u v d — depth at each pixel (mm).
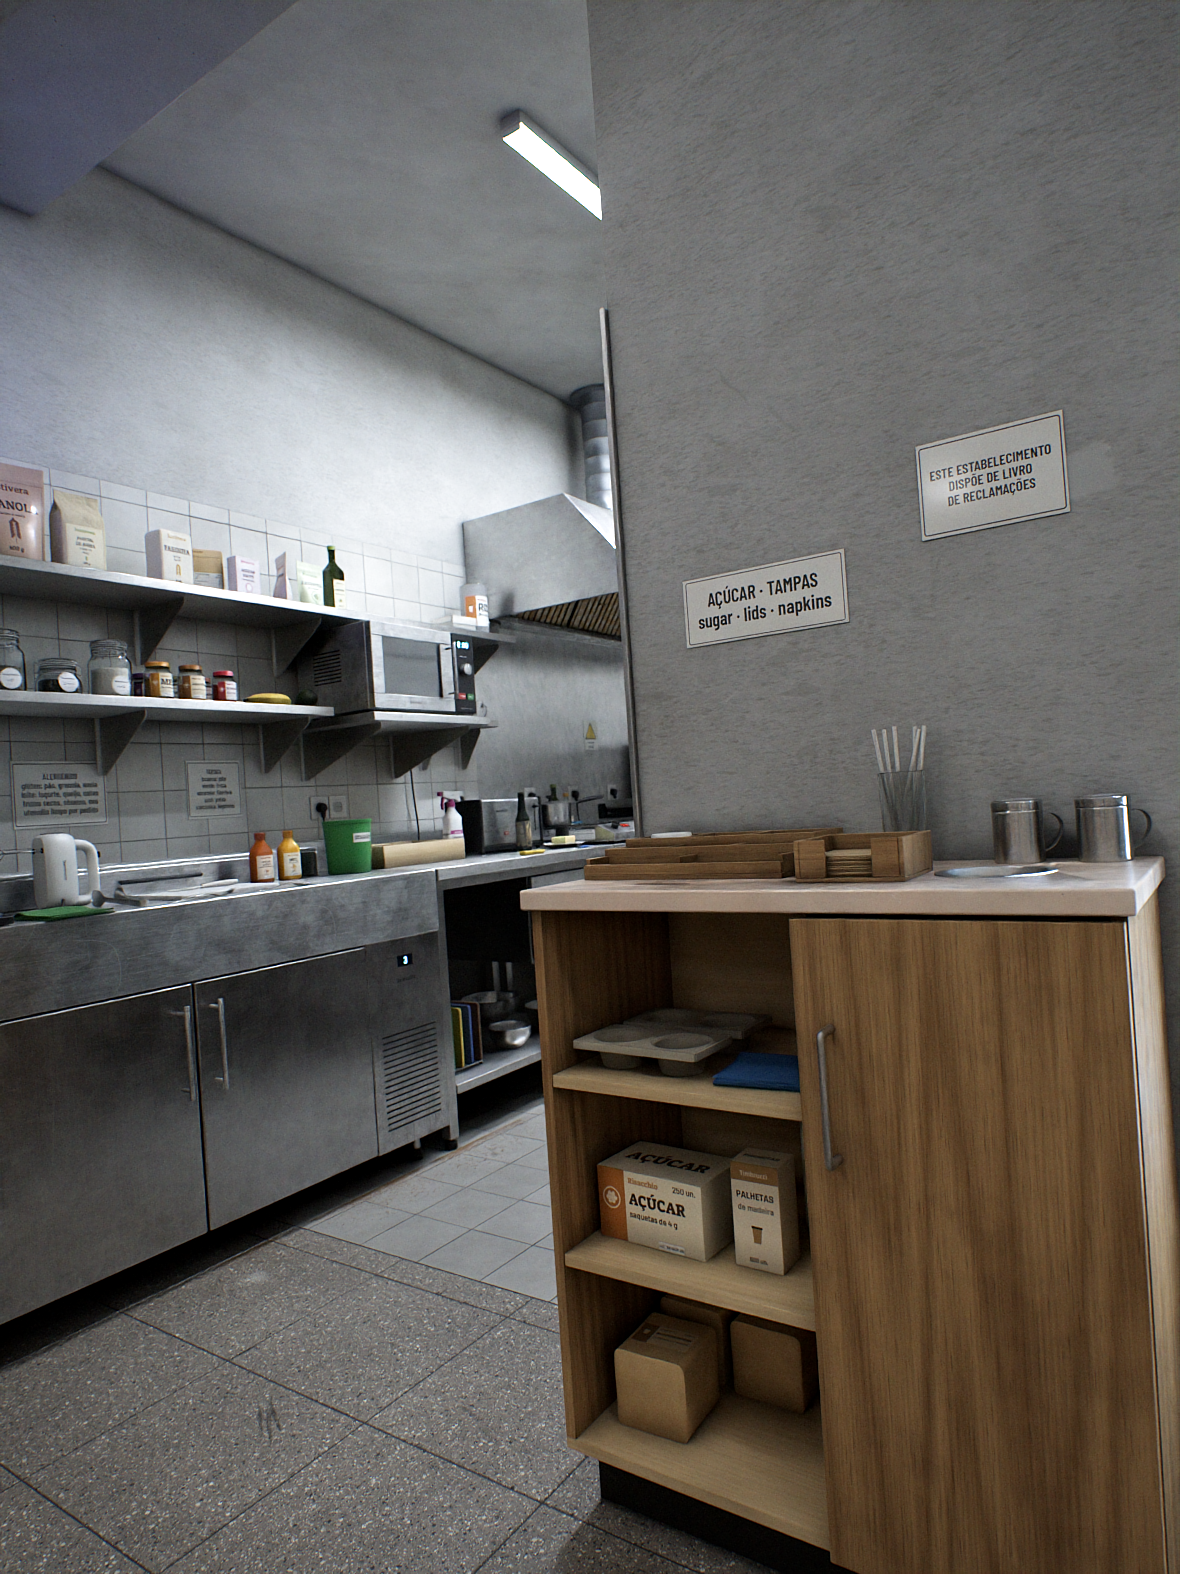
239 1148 2395
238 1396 1811
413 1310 2090
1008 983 1066
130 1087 2177
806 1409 1483
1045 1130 1048
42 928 2037
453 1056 3092
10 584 2580
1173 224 1297
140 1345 2013
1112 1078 1010
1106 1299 1018
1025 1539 1070
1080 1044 1026
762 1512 1275
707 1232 1404
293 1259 2371
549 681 4742
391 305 3928
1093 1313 1025
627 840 1671
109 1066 2140
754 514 1658
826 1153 1150
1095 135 1346
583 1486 1512
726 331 1677
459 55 2636
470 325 4136
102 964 2138
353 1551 1405
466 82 2738
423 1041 2941
